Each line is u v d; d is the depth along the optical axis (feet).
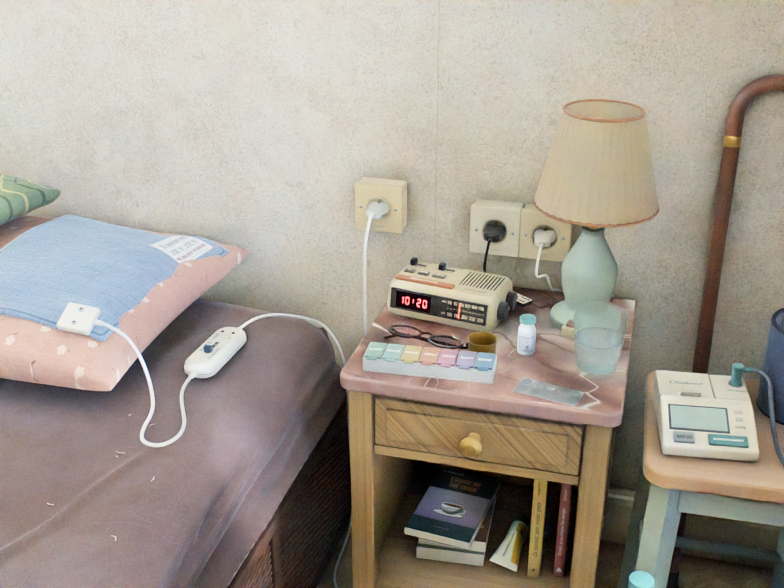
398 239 5.626
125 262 5.139
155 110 5.691
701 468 4.200
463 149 5.307
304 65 5.345
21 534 3.887
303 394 5.074
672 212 5.152
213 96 5.560
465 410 4.524
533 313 5.158
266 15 5.286
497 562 5.165
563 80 5.019
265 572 4.786
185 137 5.712
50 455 4.328
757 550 5.183
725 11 4.690
